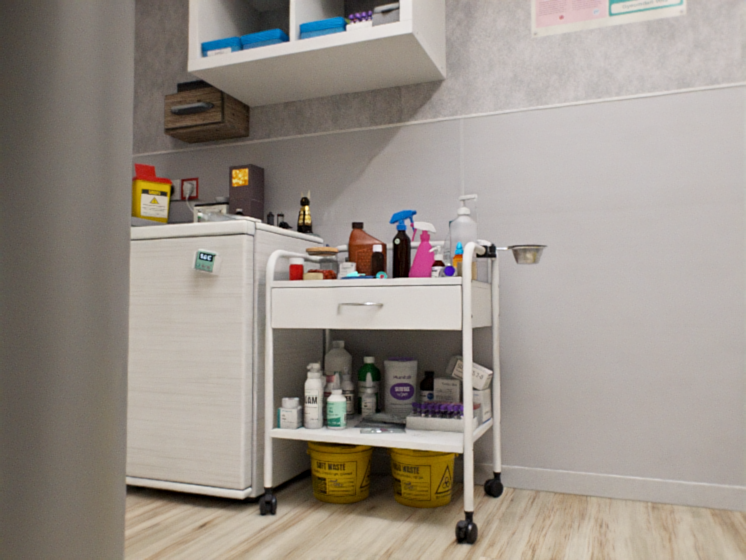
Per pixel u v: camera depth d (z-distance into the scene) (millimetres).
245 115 2401
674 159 1857
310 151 2316
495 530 1600
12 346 171
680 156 1851
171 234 1856
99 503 187
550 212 1983
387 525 1638
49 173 178
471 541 1497
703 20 1850
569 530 1600
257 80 2147
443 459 1790
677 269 1840
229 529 1609
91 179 187
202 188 2490
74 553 179
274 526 1631
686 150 1846
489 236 2052
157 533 1580
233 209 2264
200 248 1820
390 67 2034
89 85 187
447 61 2139
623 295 1891
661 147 1872
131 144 211
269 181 2375
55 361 177
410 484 1784
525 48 2042
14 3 176
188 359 1817
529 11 2043
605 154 1930
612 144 1924
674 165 1856
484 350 2040
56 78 180
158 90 2602
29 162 175
